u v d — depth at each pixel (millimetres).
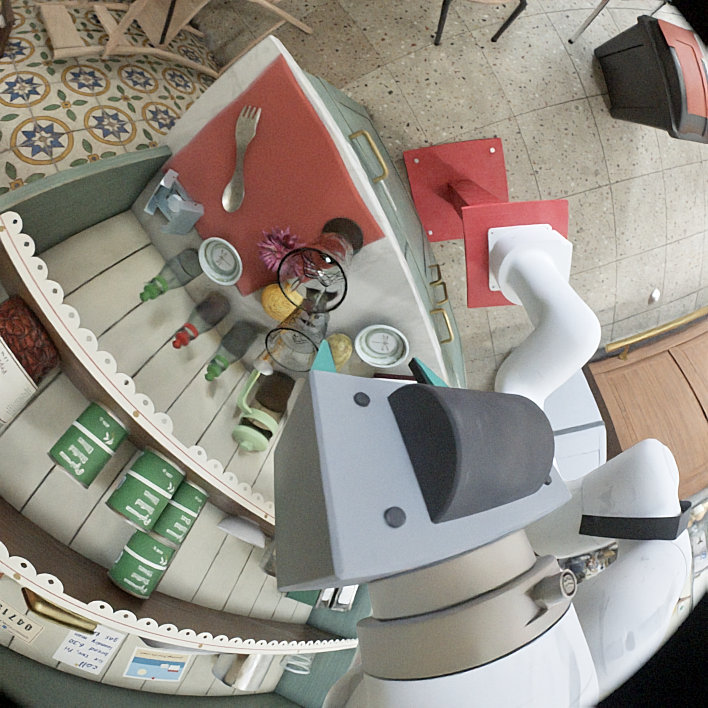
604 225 752
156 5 413
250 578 475
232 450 575
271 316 497
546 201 345
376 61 784
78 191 281
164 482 304
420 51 698
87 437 265
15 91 252
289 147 340
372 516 58
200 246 469
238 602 420
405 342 439
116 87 499
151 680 164
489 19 491
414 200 1084
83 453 252
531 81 587
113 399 258
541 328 261
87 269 407
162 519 317
